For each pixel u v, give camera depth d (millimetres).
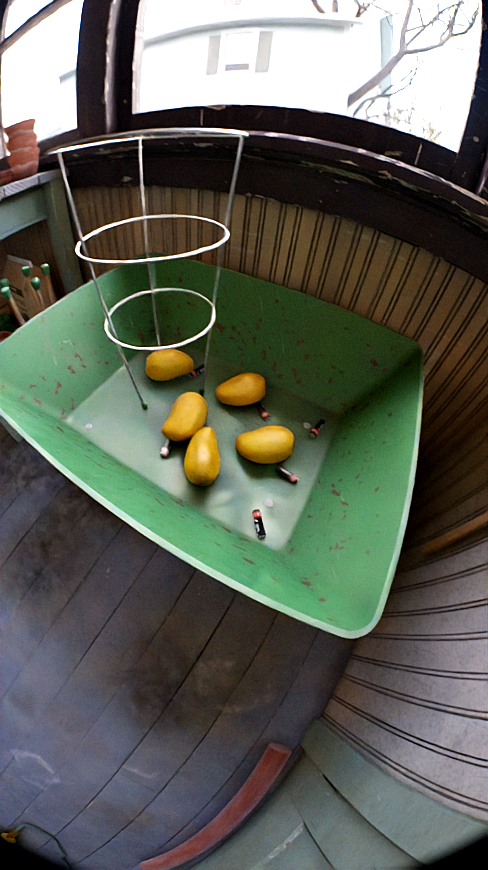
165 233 675
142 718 468
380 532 304
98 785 272
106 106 412
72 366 558
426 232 389
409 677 358
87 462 375
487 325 447
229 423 595
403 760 189
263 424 601
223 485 511
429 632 404
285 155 386
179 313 706
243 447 515
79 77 329
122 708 478
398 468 355
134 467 514
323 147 337
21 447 930
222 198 542
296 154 368
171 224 646
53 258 960
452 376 573
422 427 724
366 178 361
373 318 590
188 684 554
